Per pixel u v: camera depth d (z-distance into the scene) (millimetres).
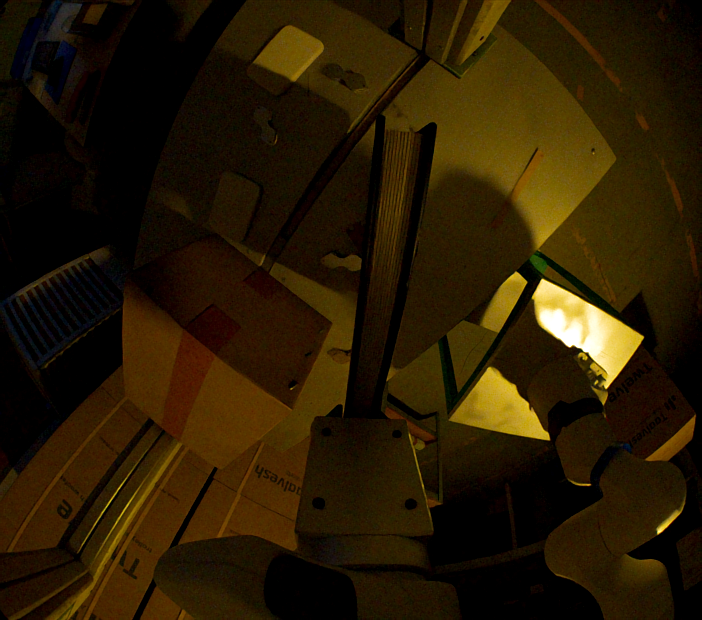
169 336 280
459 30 148
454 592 60
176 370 311
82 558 155
